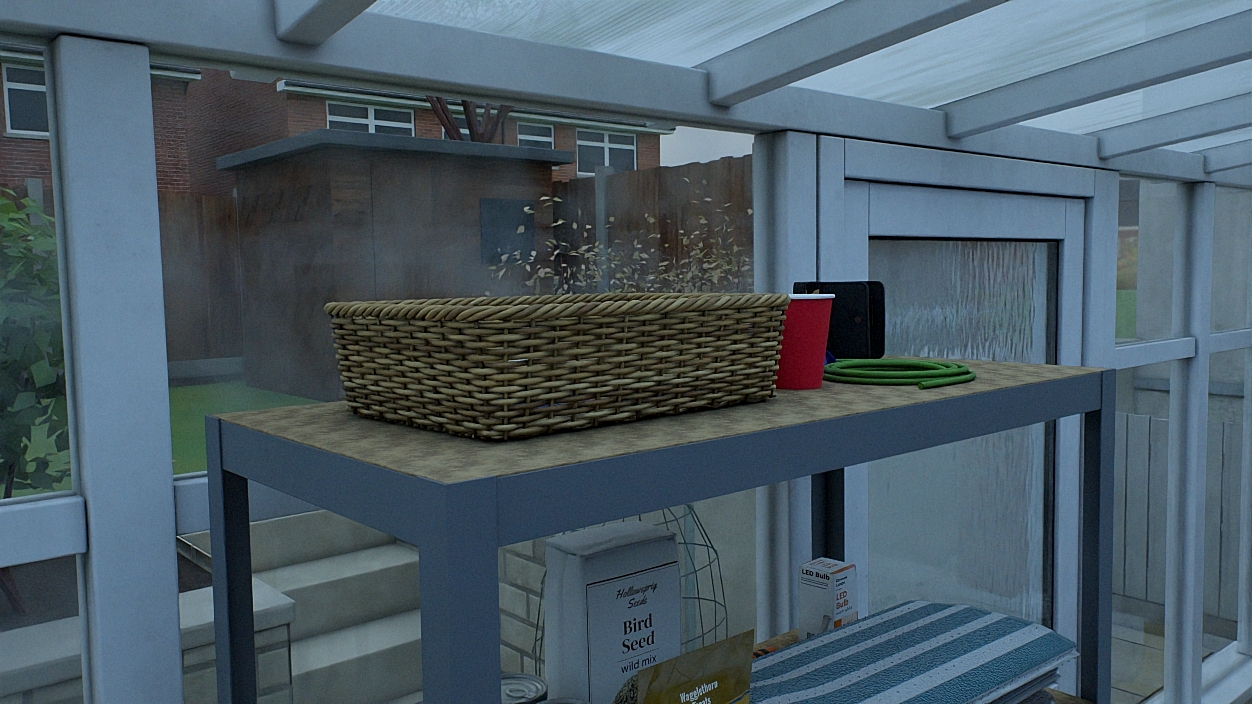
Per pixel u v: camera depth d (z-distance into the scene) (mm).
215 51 915
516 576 3337
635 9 1140
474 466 619
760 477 751
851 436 825
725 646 864
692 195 7186
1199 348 2565
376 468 636
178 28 892
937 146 1713
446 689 580
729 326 844
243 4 928
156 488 903
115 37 861
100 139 859
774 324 881
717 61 1322
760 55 1265
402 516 613
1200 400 2583
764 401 907
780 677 1045
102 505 874
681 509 3500
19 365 2528
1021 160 1905
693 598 3293
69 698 2234
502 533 597
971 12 1077
